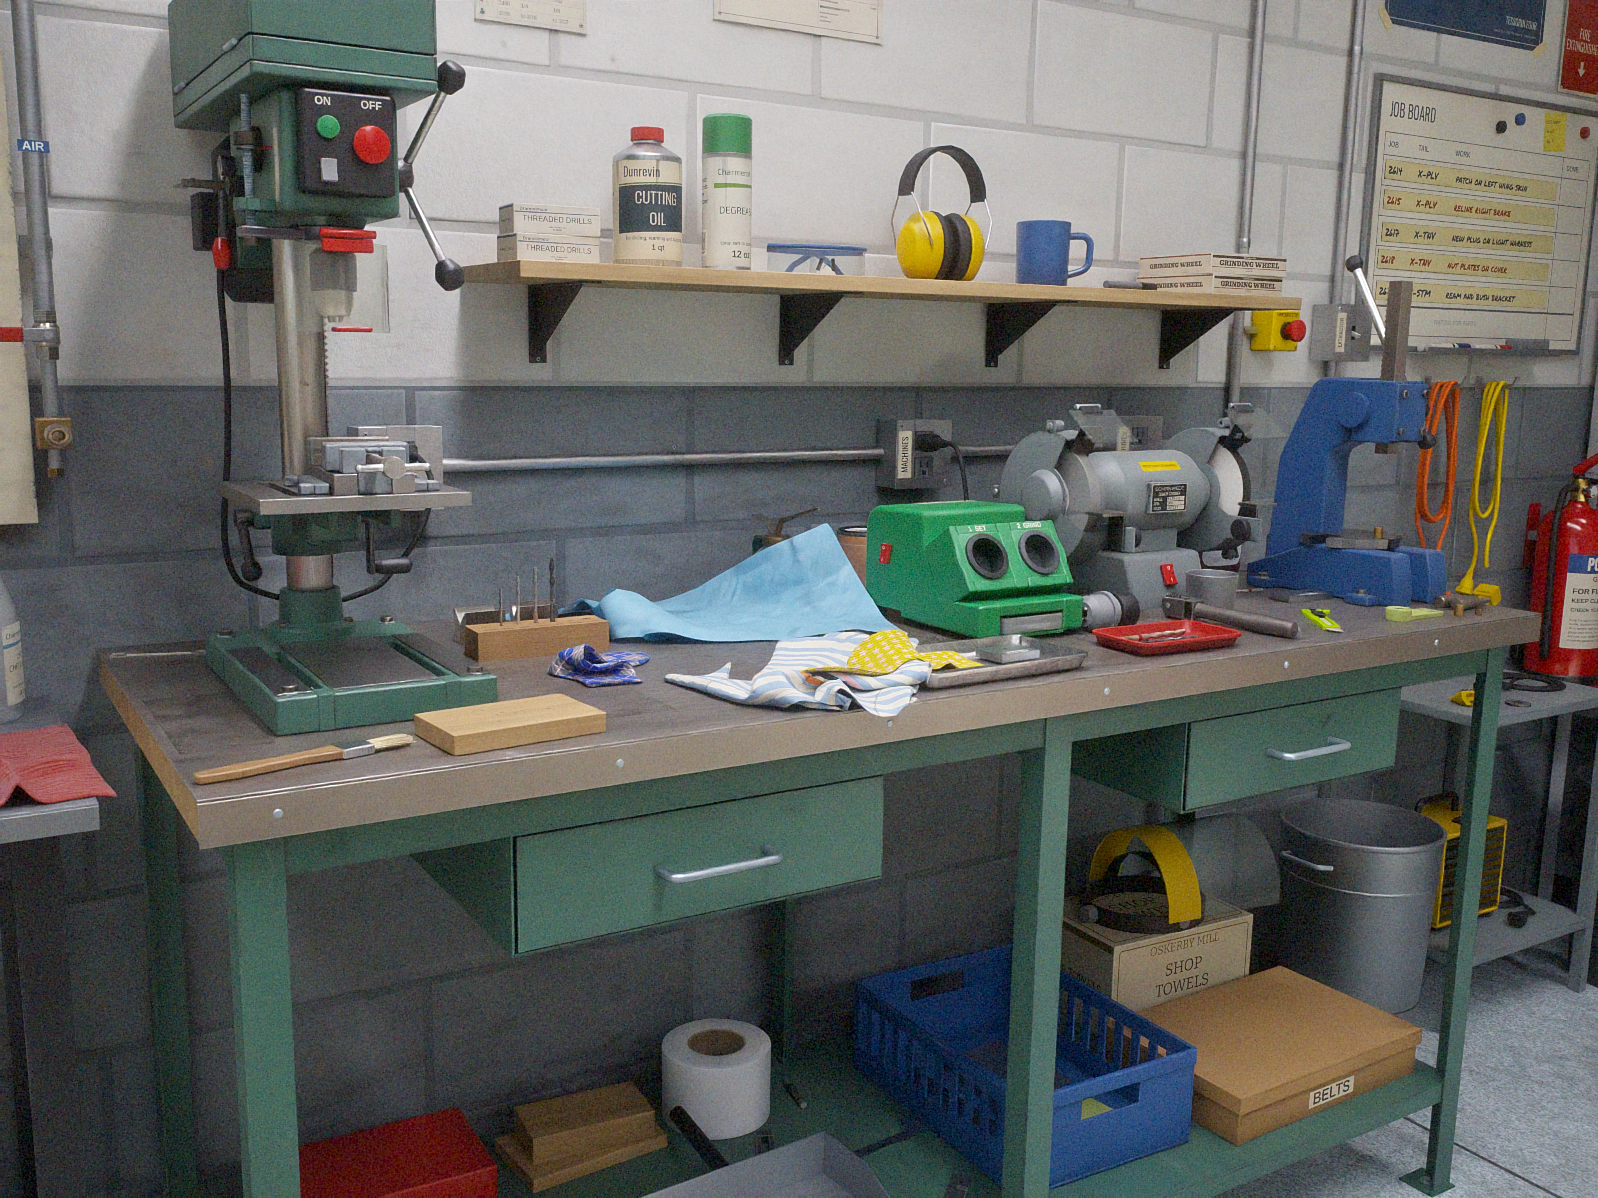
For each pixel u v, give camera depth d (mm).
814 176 2075
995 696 1533
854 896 2322
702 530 2071
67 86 1569
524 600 1943
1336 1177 2238
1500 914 2890
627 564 2016
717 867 1390
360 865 1881
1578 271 3076
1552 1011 2822
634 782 1358
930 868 2399
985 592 1777
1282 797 2853
